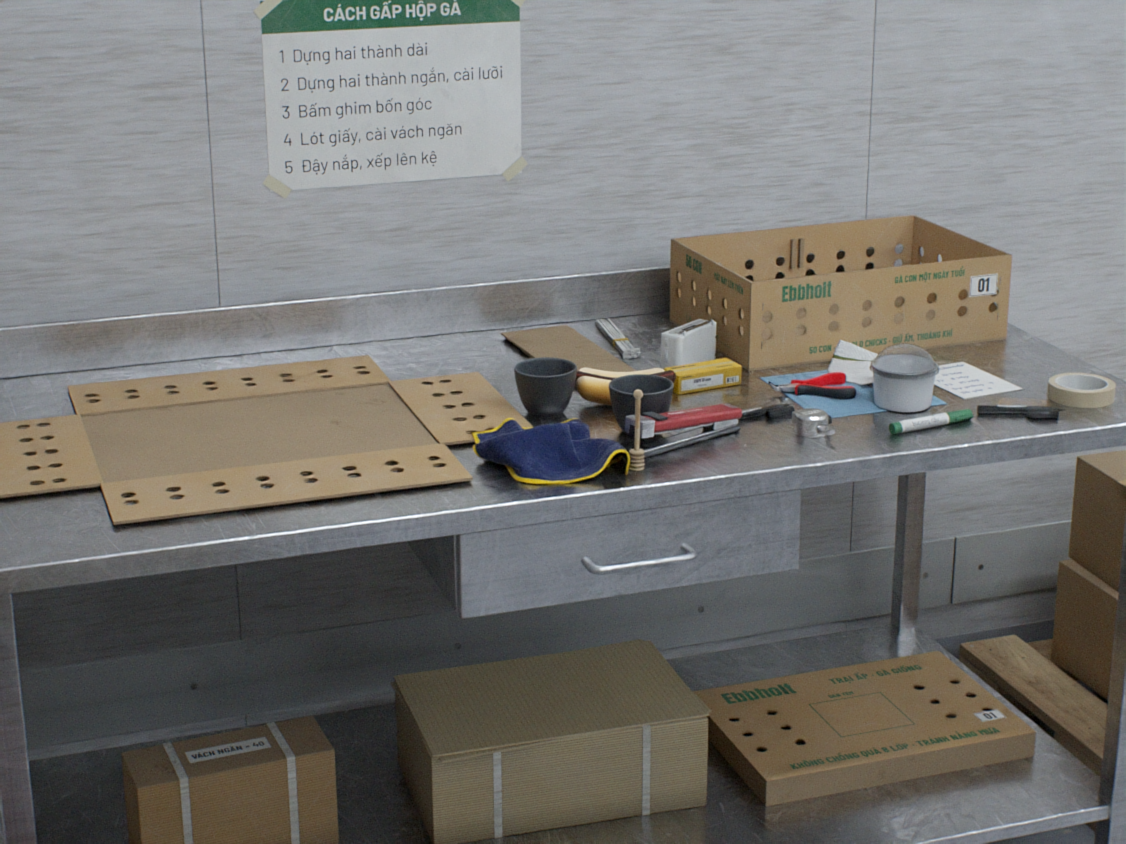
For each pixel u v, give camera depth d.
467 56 3.148
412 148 3.165
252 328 3.085
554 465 2.578
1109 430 2.760
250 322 3.081
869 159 3.445
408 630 3.423
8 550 2.347
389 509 2.467
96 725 3.285
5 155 2.961
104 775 3.116
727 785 3.078
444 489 2.533
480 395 2.871
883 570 3.714
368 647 3.407
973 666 3.693
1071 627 3.589
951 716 3.293
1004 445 2.709
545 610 3.500
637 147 3.294
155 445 2.684
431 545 2.629
